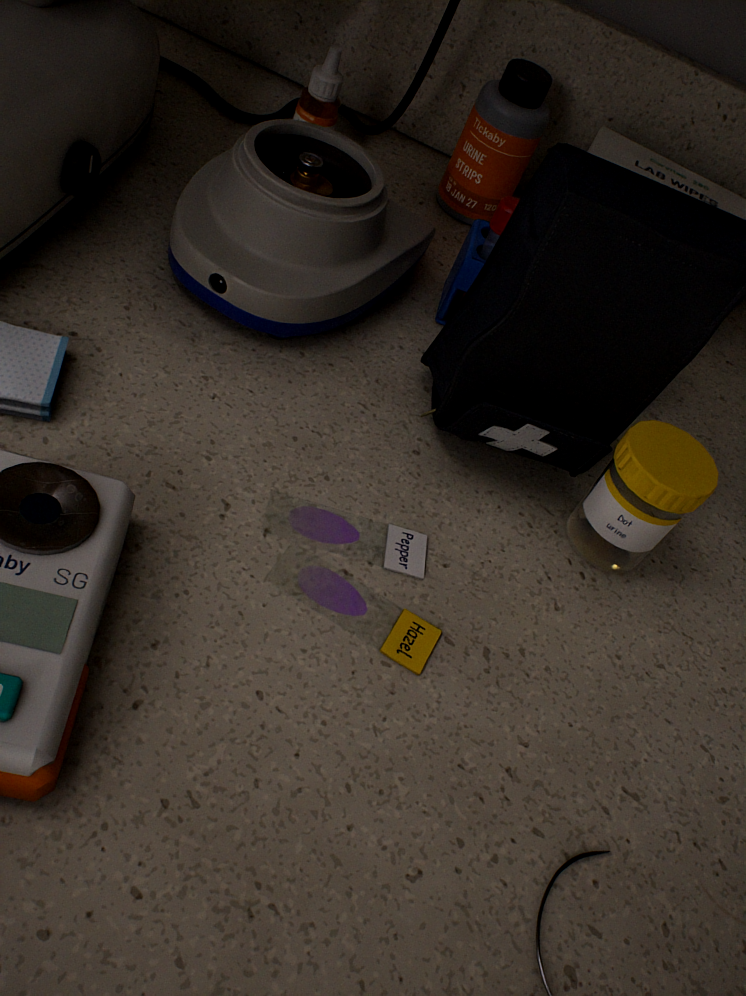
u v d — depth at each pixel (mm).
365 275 483
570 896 342
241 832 318
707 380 599
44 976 273
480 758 367
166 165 560
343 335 510
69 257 479
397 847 333
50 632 312
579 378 424
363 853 327
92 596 328
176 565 379
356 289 482
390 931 313
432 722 370
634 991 326
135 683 341
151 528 387
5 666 300
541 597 432
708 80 597
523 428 435
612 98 621
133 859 302
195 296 491
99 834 303
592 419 445
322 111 590
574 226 376
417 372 510
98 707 331
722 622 460
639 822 371
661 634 441
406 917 318
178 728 335
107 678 339
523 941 325
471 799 354
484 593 423
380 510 435
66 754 316
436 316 544
